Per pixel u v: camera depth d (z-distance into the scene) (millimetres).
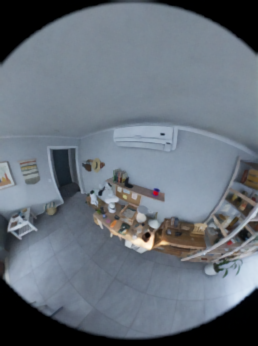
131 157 1019
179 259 453
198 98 157
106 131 1141
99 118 664
